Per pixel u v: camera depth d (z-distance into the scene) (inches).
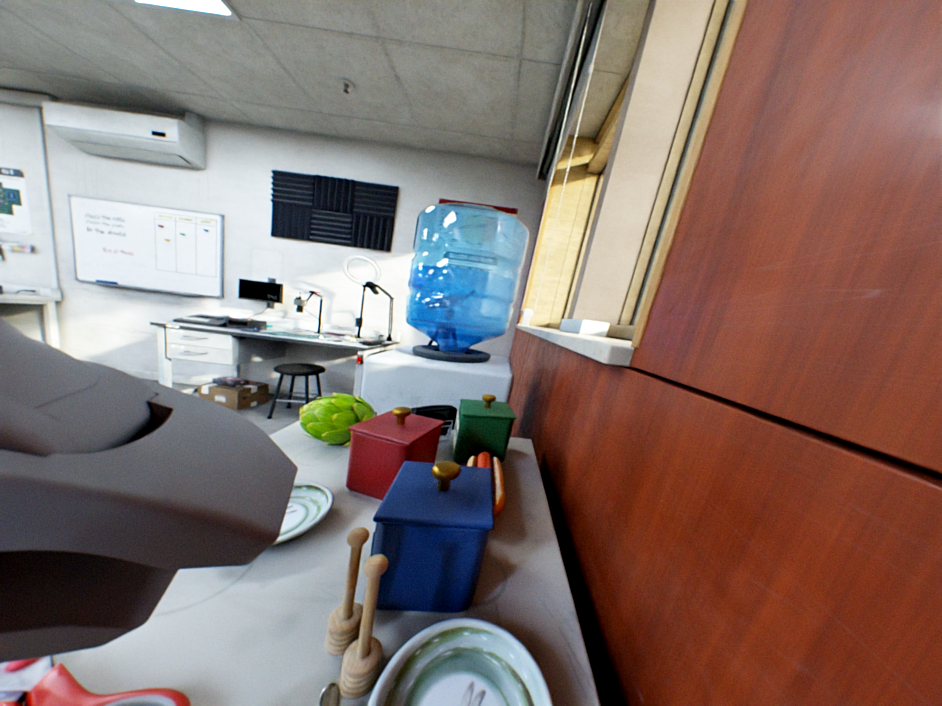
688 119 32.46
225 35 54.36
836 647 3.92
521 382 46.49
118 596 4.38
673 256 10.04
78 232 88.09
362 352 73.07
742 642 5.12
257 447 5.84
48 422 3.54
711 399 7.09
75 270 90.30
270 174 85.56
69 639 3.90
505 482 16.01
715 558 5.99
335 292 92.75
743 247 7.04
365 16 47.47
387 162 85.00
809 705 4.07
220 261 89.87
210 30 53.68
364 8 46.21
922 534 3.40
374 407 25.92
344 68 58.60
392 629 8.00
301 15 48.65
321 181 85.47
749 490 5.58
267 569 9.29
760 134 7.26
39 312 93.78
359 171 85.47
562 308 78.59
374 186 85.37
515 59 51.76
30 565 4.05
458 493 9.14
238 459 5.18
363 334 92.87
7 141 83.55
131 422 4.60
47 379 3.83
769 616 4.79
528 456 19.50
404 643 7.71
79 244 88.81
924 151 4.13
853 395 4.34
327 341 74.09
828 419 4.59
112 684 6.26
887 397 3.97
